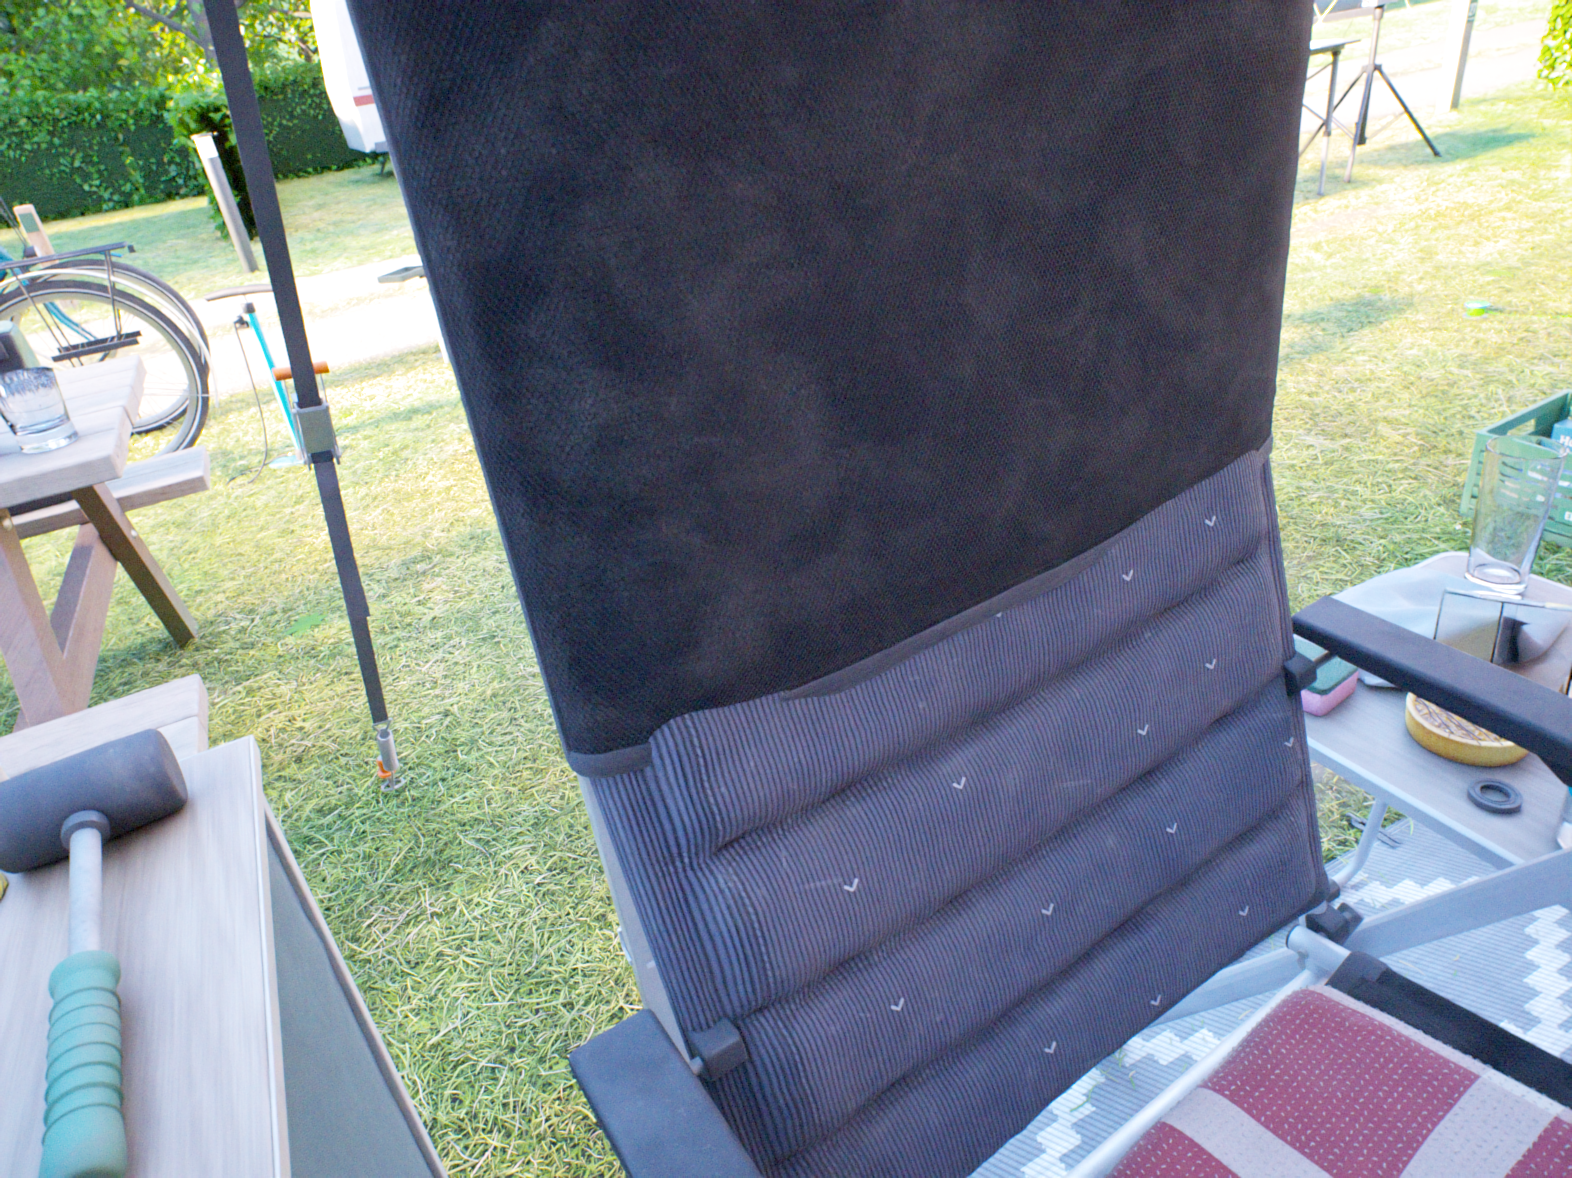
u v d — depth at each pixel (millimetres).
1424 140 5687
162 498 2237
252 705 2203
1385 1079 666
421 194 378
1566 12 6829
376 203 11327
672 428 436
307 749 2035
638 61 375
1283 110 579
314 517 3134
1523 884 712
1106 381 570
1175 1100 773
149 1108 470
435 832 1764
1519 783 852
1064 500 585
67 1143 426
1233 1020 1245
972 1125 640
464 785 1870
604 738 496
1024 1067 659
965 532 550
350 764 1975
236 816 653
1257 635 726
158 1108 469
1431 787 861
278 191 14497
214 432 4101
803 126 420
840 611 523
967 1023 636
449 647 2324
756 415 456
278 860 747
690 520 457
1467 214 4517
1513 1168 601
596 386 414
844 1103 587
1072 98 498
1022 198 502
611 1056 522
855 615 531
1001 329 518
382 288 6452
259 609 2626
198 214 12951
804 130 421
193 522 3239
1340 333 3395
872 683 566
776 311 443
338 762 1986
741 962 541
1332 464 2530
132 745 639
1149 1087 1185
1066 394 558
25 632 1409
